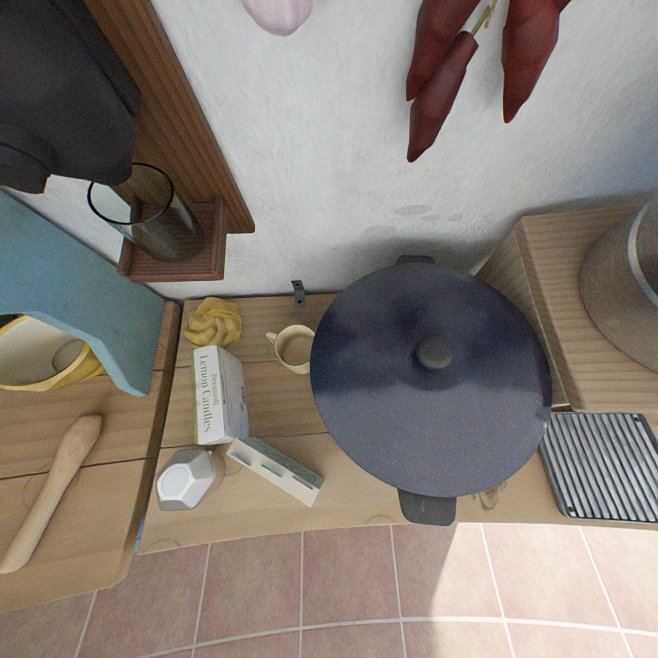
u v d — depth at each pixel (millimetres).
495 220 491
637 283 332
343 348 384
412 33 270
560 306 399
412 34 271
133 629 1203
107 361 516
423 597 1210
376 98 309
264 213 441
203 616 1204
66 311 445
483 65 296
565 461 548
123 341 538
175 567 1250
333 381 374
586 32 288
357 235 498
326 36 267
